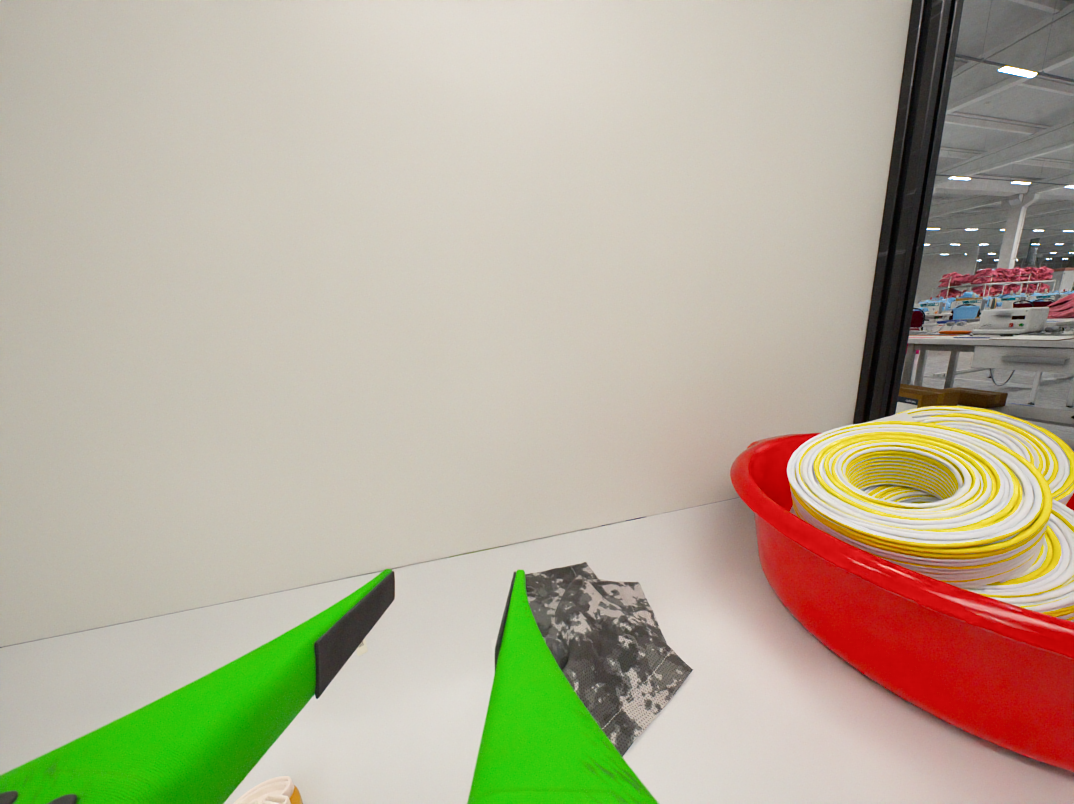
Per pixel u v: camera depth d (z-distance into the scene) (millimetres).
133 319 366
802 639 344
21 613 395
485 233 430
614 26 417
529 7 392
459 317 443
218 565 436
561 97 419
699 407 559
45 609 400
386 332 427
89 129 328
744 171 494
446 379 456
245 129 356
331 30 355
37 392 359
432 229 416
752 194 505
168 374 383
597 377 506
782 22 464
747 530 523
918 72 510
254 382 404
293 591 459
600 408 517
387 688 324
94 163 334
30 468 370
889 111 531
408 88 381
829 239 552
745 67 464
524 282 454
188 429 398
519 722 69
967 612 211
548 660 87
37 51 309
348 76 367
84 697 333
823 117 506
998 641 219
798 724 274
